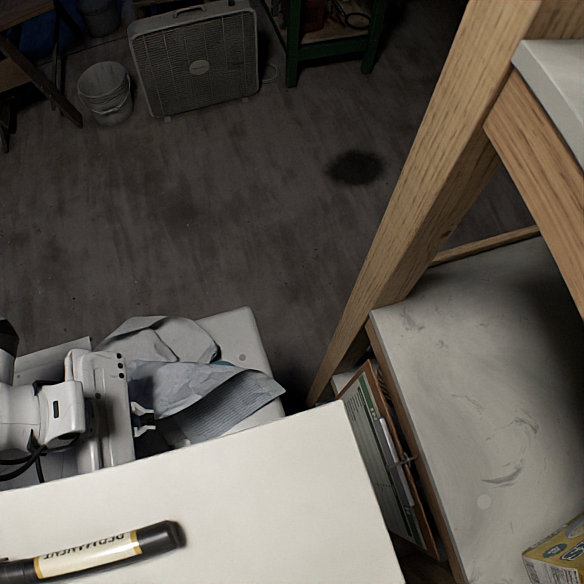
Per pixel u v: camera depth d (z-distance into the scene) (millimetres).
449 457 434
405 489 474
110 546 206
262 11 2435
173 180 2023
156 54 1793
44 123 2120
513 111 189
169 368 819
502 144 205
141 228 1938
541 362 470
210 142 2099
